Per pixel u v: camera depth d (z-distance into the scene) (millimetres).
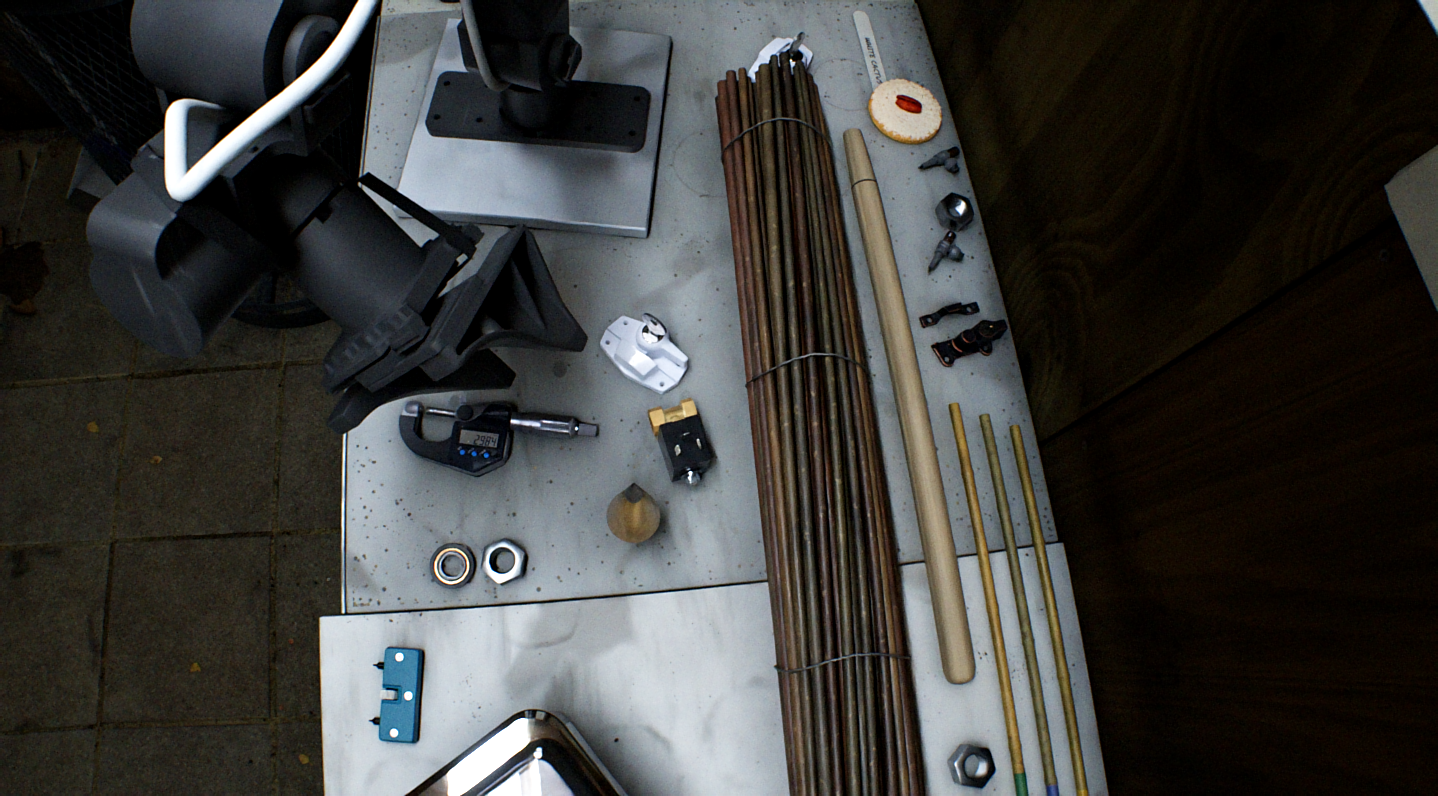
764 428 595
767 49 779
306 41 290
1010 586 635
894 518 652
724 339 690
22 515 1430
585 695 576
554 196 703
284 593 1448
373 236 369
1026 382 707
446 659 574
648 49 771
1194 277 475
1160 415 520
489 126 711
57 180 1692
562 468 639
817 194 646
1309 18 362
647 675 586
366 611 585
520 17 555
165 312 297
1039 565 638
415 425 624
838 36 823
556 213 698
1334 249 365
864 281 724
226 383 1575
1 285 1580
